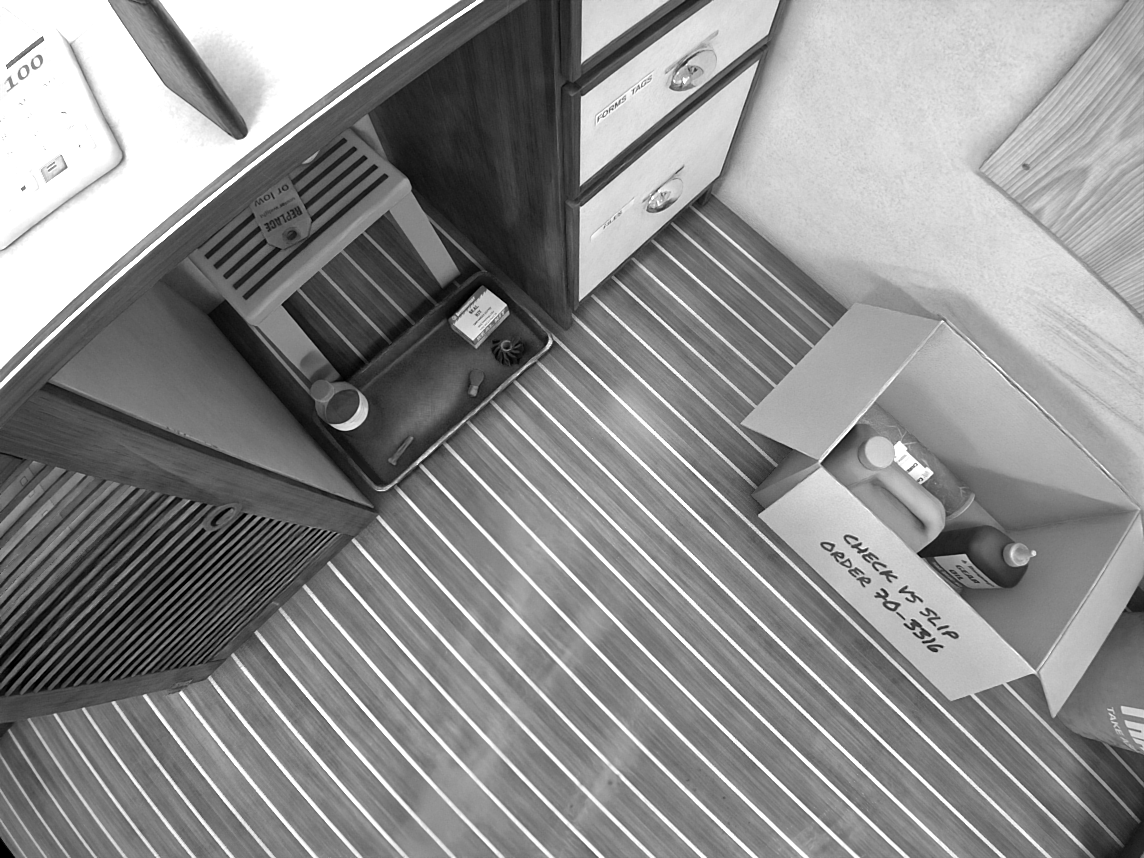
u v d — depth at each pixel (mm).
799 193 1063
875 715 1000
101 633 621
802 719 996
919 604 788
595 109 636
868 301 1131
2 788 908
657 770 972
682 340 1163
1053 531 940
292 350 959
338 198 883
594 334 1162
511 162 784
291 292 866
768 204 1147
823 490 800
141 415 473
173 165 347
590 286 1036
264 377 1123
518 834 940
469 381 1129
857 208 986
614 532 1068
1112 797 961
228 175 345
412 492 1077
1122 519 802
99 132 338
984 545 876
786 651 1024
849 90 832
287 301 1163
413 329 1112
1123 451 894
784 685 1010
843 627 1036
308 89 362
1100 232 678
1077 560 827
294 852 919
